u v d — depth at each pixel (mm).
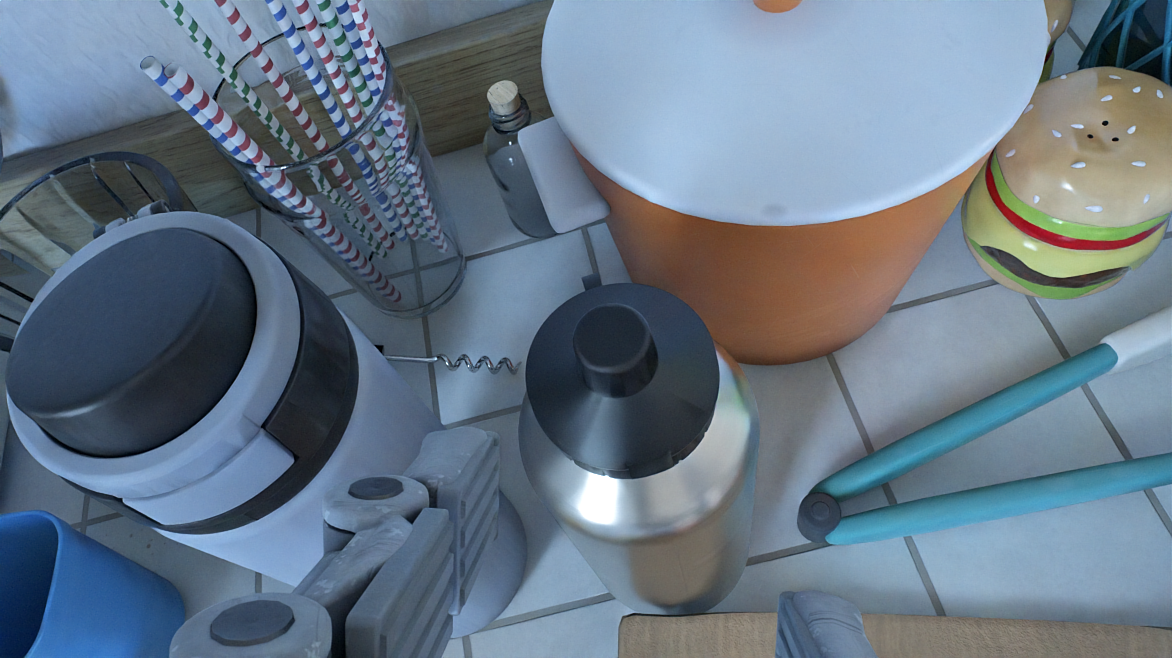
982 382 368
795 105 264
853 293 317
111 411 152
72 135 462
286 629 77
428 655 101
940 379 373
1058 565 326
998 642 312
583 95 291
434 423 263
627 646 313
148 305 165
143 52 425
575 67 299
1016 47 264
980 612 323
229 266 172
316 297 193
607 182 289
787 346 363
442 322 443
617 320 191
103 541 418
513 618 358
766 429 378
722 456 218
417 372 431
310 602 82
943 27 269
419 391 425
